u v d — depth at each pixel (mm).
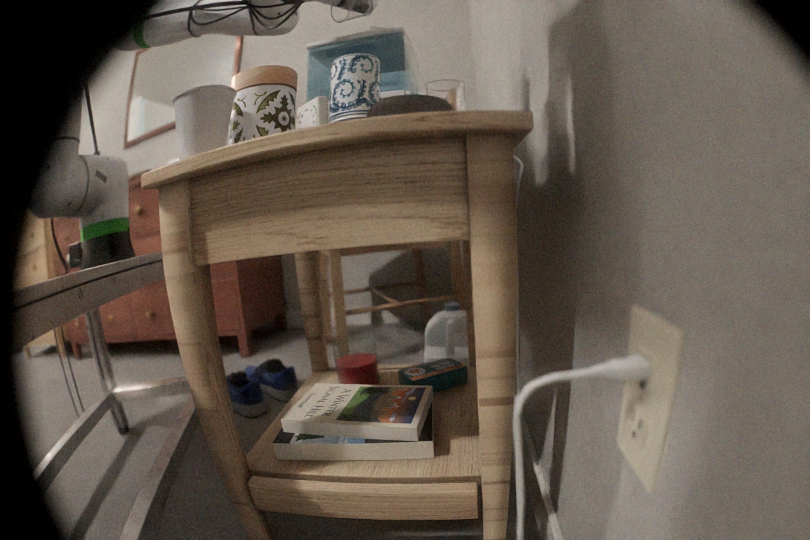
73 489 543
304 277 823
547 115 458
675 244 204
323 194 372
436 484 486
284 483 479
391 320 1892
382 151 361
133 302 1391
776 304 121
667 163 198
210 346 424
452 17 1482
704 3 112
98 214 542
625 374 235
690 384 195
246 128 419
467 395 738
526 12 465
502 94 821
